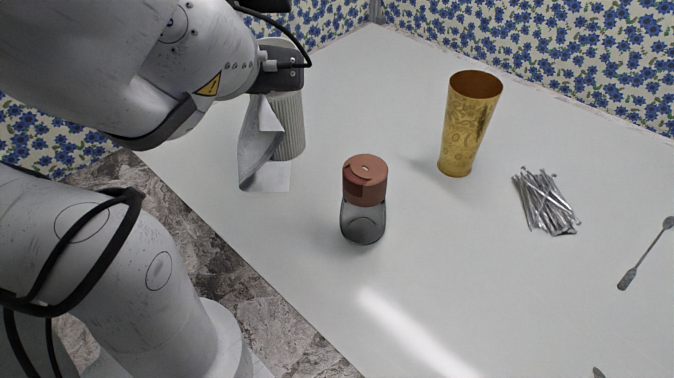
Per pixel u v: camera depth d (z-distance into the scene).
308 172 0.682
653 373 0.458
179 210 0.637
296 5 0.854
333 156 0.707
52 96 0.222
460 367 0.467
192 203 0.643
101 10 0.205
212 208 0.635
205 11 0.289
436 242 0.583
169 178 0.681
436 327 0.500
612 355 0.472
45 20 0.199
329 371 0.470
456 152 0.628
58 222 0.258
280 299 0.532
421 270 0.553
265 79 0.421
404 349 0.483
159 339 0.312
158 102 0.293
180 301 0.316
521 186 0.634
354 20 1.004
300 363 0.477
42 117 0.620
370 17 1.033
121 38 0.223
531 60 0.822
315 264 0.563
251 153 0.649
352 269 0.557
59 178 0.686
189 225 0.617
